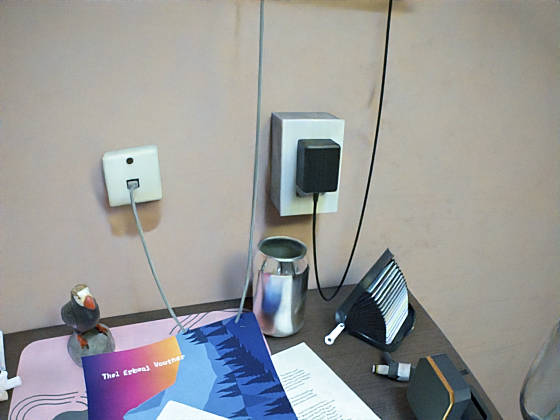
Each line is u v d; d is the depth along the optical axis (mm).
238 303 579
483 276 665
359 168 493
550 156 513
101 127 398
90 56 340
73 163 418
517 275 682
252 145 450
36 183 420
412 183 519
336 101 428
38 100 356
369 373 476
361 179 504
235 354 483
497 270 662
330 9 347
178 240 514
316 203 443
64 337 530
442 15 359
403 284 529
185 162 449
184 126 420
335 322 546
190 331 490
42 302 528
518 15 368
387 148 479
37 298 522
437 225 574
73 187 437
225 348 486
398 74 410
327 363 490
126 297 554
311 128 401
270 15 346
